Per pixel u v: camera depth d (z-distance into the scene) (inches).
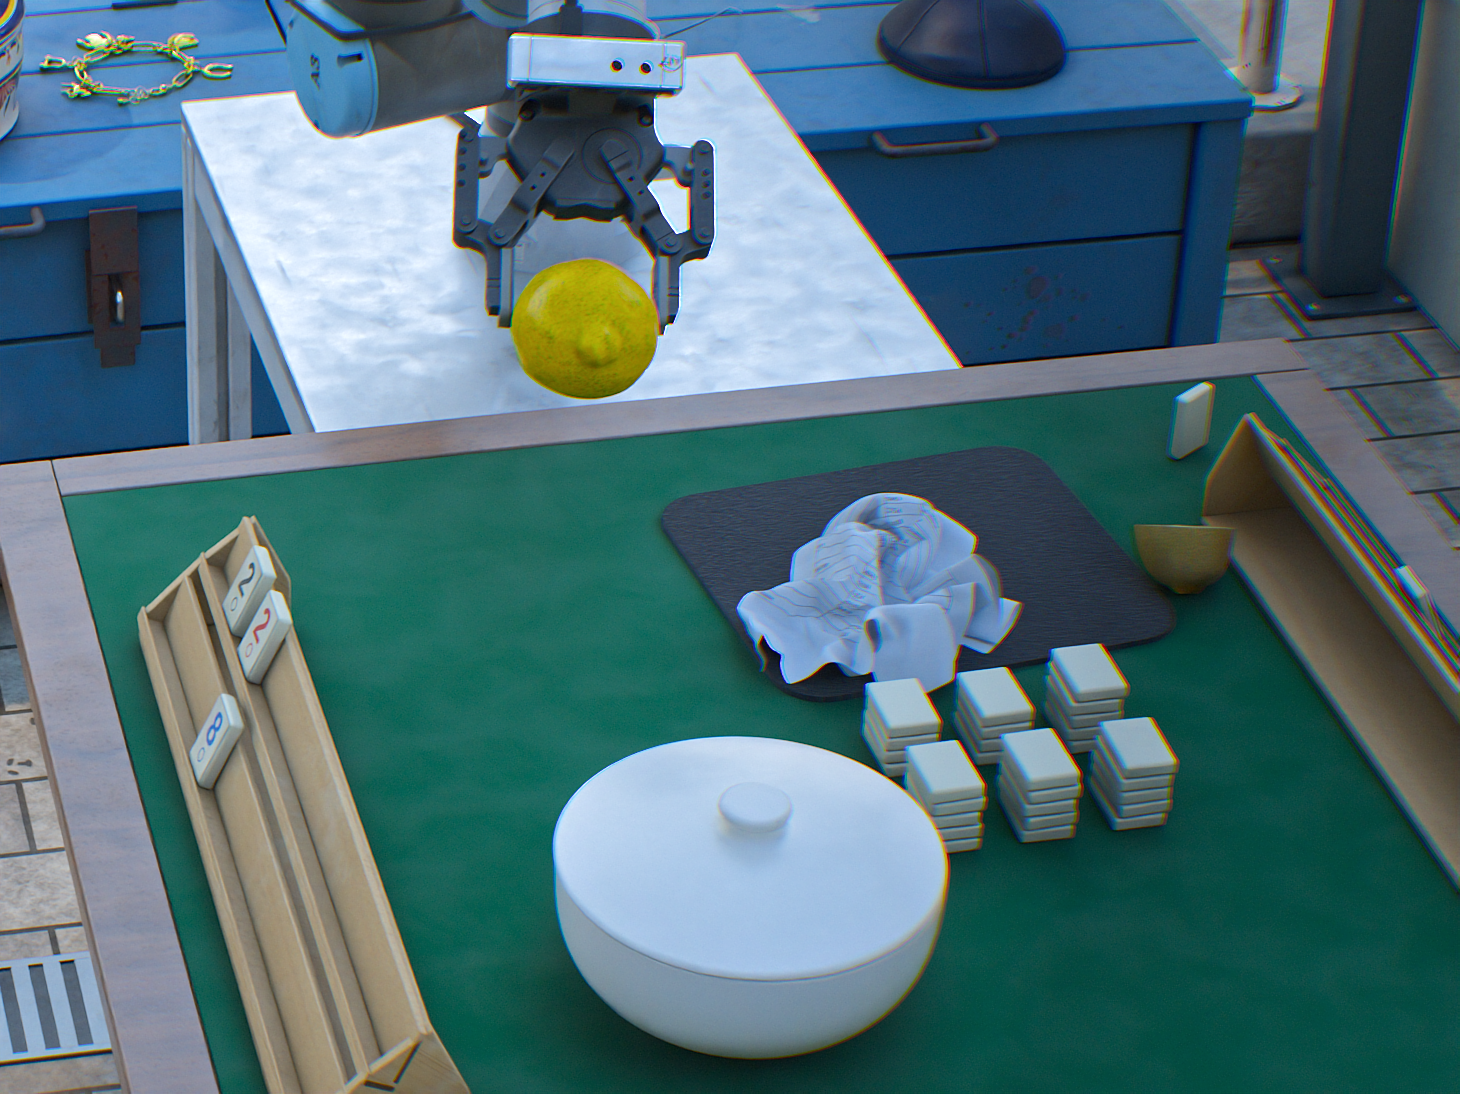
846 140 121.25
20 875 117.16
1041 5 128.94
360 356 88.93
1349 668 72.73
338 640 75.82
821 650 73.98
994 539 77.61
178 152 121.31
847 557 74.24
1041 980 65.64
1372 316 143.30
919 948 62.17
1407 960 65.43
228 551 74.94
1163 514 78.42
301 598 77.17
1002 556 77.05
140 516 80.12
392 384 87.75
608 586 77.02
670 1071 64.19
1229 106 122.29
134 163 120.77
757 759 65.53
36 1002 111.80
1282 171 146.57
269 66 126.56
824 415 82.38
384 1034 62.47
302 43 88.82
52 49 128.46
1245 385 82.86
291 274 92.51
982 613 74.42
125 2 131.13
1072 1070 63.54
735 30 127.76
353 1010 63.23
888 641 72.98
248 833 68.62
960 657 74.02
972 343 127.43
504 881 68.92
